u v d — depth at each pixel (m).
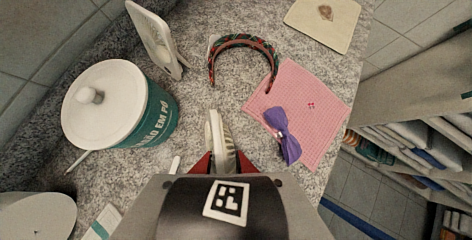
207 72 0.296
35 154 0.215
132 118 0.150
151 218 0.055
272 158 0.253
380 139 0.686
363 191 1.049
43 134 0.215
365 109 0.671
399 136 0.585
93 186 0.230
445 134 0.391
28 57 0.165
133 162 0.244
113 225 0.210
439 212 0.869
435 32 0.410
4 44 0.138
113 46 0.263
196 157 0.251
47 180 0.228
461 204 0.741
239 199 0.050
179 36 0.321
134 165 0.243
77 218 0.214
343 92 0.293
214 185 0.057
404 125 0.549
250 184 0.059
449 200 0.810
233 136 0.262
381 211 1.005
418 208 1.008
